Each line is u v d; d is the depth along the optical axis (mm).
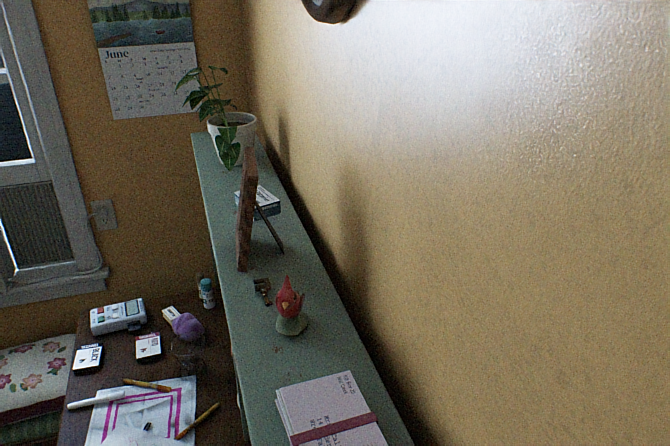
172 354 1535
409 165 596
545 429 418
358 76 715
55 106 1650
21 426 1693
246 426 1251
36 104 1637
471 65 442
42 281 1882
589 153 328
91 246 1891
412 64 550
